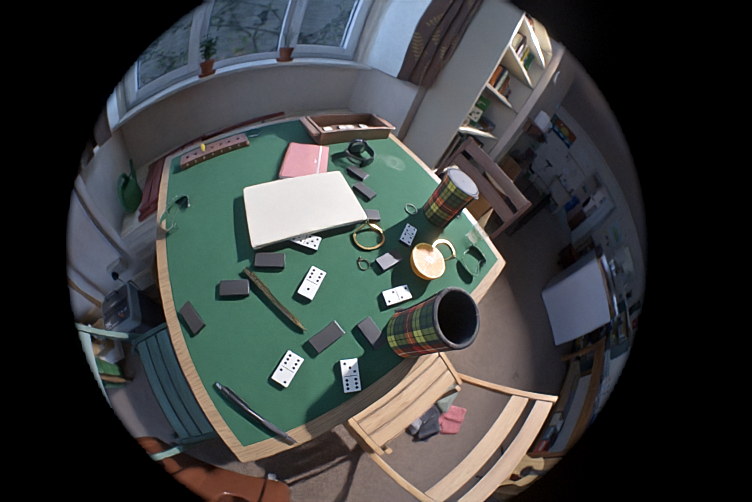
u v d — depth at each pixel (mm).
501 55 360
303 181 383
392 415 423
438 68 612
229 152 403
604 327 856
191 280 248
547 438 451
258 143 441
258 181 379
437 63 568
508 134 1123
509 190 653
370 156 517
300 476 478
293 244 332
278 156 431
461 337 222
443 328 276
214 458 369
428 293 354
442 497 127
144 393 371
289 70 786
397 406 440
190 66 390
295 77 853
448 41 436
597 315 752
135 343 270
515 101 868
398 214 430
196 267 261
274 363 234
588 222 2741
